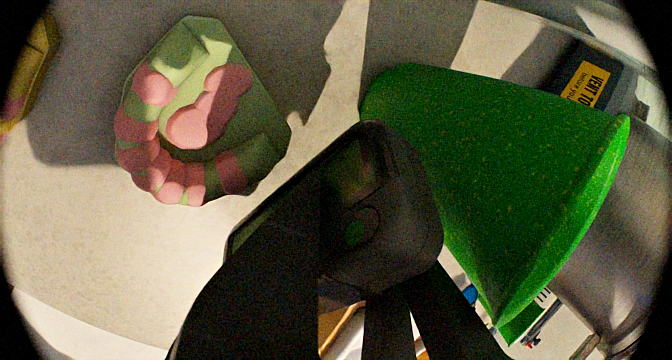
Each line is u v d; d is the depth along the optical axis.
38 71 0.056
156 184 0.089
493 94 0.084
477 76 0.099
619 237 0.145
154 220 0.121
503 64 0.174
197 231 0.135
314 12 0.107
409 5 0.122
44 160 0.079
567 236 0.106
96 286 0.119
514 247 0.064
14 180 0.072
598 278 0.160
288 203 0.065
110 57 0.078
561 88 0.187
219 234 0.142
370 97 0.131
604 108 0.156
